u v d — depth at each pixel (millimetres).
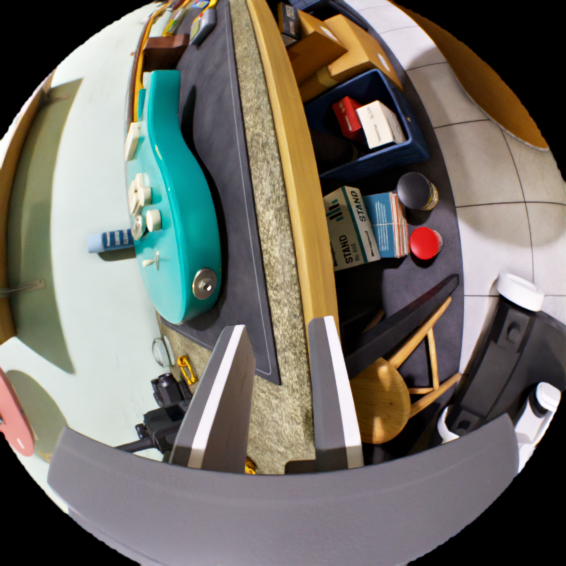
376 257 801
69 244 514
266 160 192
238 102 201
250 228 220
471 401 534
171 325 522
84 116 473
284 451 255
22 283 411
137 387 630
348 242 808
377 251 812
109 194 580
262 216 209
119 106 548
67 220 504
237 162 219
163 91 230
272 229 202
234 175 226
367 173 850
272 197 195
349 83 618
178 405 301
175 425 256
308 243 188
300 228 185
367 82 599
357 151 815
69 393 489
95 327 565
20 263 404
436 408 757
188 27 291
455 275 702
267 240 210
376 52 547
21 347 395
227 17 181
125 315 622
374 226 813
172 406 298
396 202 776
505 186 482
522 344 391
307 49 527
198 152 283
